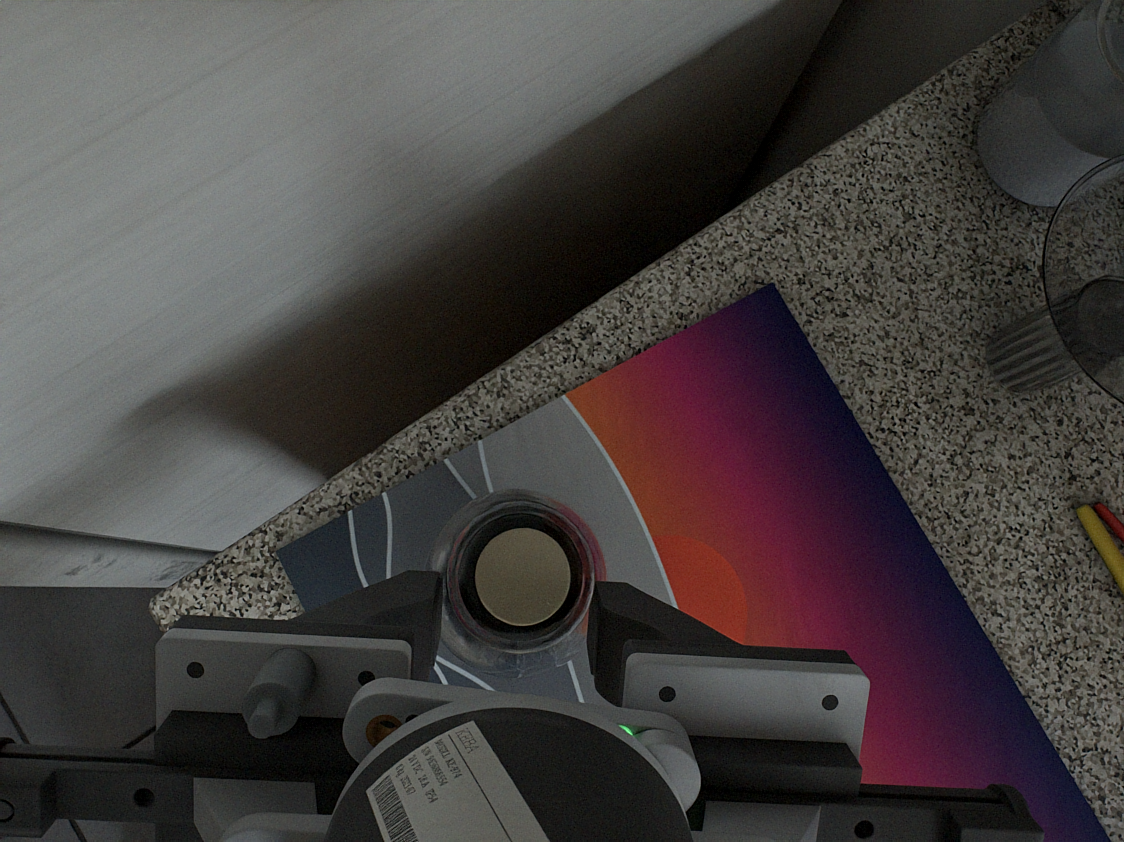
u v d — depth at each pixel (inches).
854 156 20.72
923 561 19.00
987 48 21.40
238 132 13.84
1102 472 19.70
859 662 18.55
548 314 36.39
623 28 18.77
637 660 6.28
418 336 28.29
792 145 36.15
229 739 5.89
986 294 20.29
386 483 18.81
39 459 19.32
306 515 18.61
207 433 24.21
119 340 17.06
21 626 52.09
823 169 20.62
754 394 19.45
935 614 18.81
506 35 16.19
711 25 21.44
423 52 15.04
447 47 15.35
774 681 6.30
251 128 13.95
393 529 18.52
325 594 18.22
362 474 18.82
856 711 6.37
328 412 29.37
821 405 19.48
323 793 5.90
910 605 18.82
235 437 25.88
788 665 6.37
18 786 5.60
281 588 18.32
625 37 19.19
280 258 18.20
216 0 11.28
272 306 19.90
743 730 6.36
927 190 20.66
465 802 4.28
